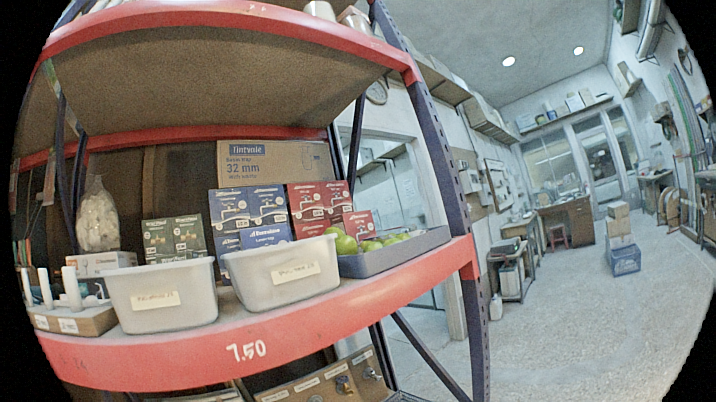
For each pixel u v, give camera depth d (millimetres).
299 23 378
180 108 535
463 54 2757
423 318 2464
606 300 1049
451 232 596
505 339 1437
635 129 2104
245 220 604
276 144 732
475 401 503
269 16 332
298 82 655
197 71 431
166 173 757
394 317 828
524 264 2472
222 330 190
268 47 463
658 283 563
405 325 784
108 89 258
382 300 338
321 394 645
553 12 1527
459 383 1121
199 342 166
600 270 1560
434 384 1201
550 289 1884
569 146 3732
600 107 2792
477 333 531
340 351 1014
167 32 256
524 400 683
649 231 1321
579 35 1809
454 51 2679
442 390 1104
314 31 411
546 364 882
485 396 486
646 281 747
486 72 3288
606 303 1014
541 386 715
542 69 3097
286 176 731
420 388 1198
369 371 792
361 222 704
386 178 3821
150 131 535
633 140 2251
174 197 768
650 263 866
